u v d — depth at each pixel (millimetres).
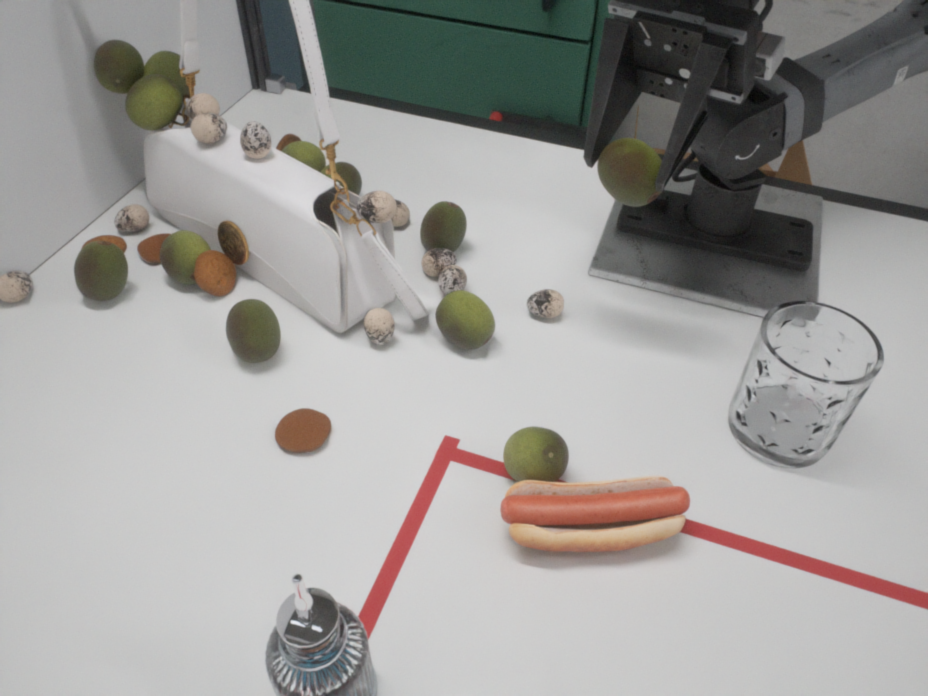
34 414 588
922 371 651
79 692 444
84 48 696
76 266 652
